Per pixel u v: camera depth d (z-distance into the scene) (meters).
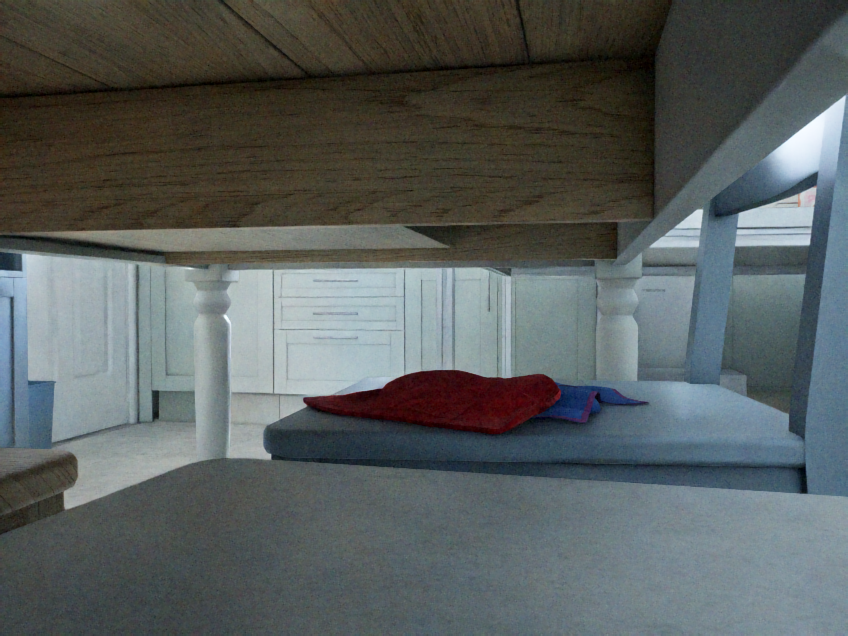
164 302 3.466
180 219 0.576
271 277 3.359
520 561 0.282
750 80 0.227
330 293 3.309
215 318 1.269
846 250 0.530
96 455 2.749
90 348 3.196
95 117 0.588
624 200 0.510
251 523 0.331
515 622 0.228
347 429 0.578
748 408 0.692
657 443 0.548
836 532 0.317
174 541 0.306
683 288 2.999
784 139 0.262
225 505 0.360
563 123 0.517
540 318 3.137
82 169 0.591
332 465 0.449
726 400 0.750
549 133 0.519
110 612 0.235
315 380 3.340
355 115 0.546
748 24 0.230
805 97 0.209
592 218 0.514
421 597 0.247
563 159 0.517
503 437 0.560
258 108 0.561
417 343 3.235
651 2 0.419
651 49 0.497
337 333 3.306
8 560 0.283
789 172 0.685
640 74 0.506
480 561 0.282
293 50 0.498
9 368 2.191
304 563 0.280
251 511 0.350
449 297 1.494
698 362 0.901
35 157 0.600
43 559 0.284
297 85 0.554
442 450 0.563
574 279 3.105
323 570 0.272
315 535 0.313
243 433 3.214
